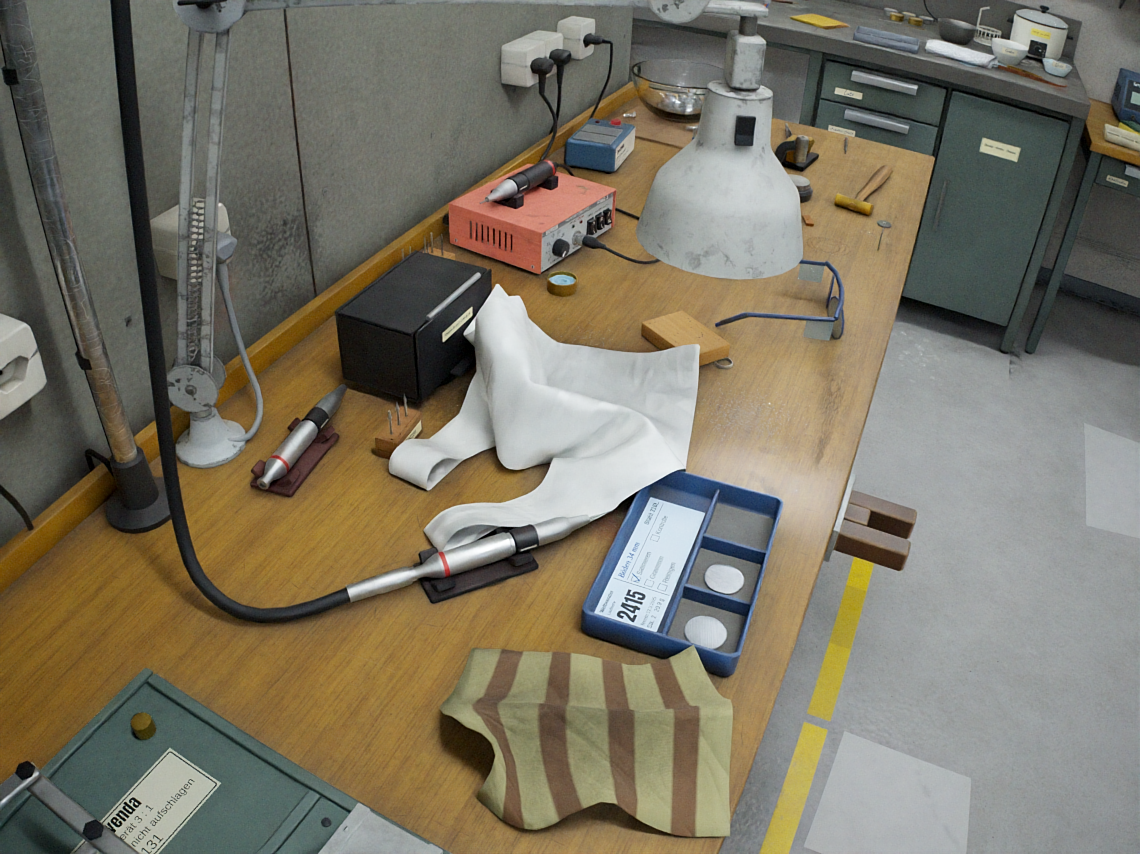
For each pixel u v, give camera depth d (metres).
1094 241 3.032
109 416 0.696
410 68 1.076
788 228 0.682
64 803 0.446
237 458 0.833
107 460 0.760
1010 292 2.652
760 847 1.470
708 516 0.768
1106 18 2.560
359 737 0.605
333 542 0.753
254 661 0.650
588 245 1.153
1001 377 2.676
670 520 0.785
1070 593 1.955
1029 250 2.547
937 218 2.590
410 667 0.655
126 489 0.739
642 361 0.976
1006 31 2.753
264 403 0.902
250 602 0.695
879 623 1.882
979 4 2.743
